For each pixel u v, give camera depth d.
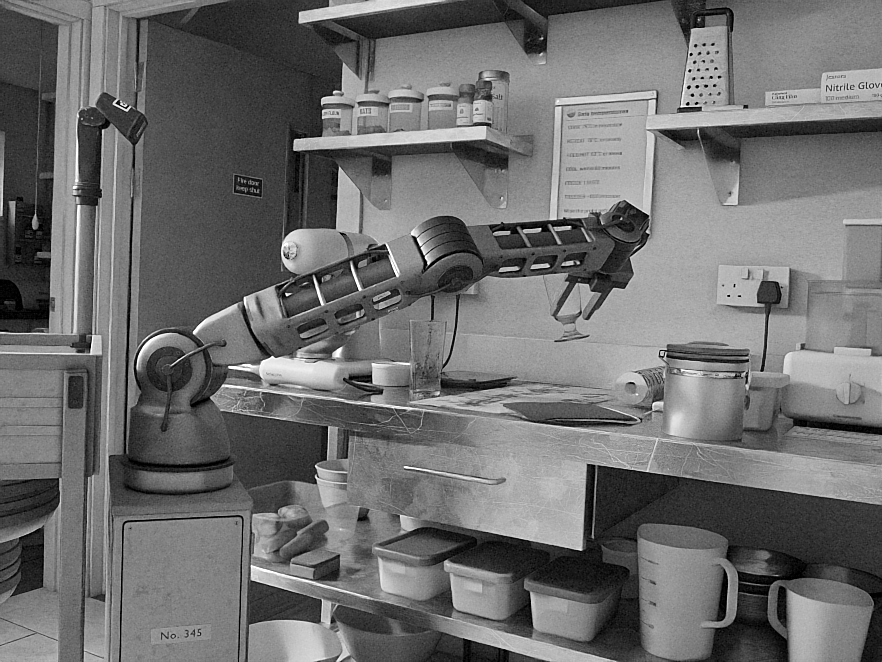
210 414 1.395
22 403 1.157
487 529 1.489
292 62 3.890
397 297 2.341
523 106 2.146
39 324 5.087
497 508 1.478
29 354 1.157
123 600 1.249
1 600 1.320
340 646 1.953
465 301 2.235
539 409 1.512
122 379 3.070
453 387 1.919
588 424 1.435
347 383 1.906
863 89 1.547
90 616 2.833
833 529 1.795
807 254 1.816
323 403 1.652
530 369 2.135
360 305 1.384
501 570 1.565
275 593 3.133
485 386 1.970
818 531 1.810
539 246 1.428
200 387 1.343
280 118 3.580
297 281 1.394
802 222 1.820
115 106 1.565
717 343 1.815
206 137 3.263
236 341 1.345
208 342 1.346
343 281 1.377
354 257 1.395
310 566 1.728
